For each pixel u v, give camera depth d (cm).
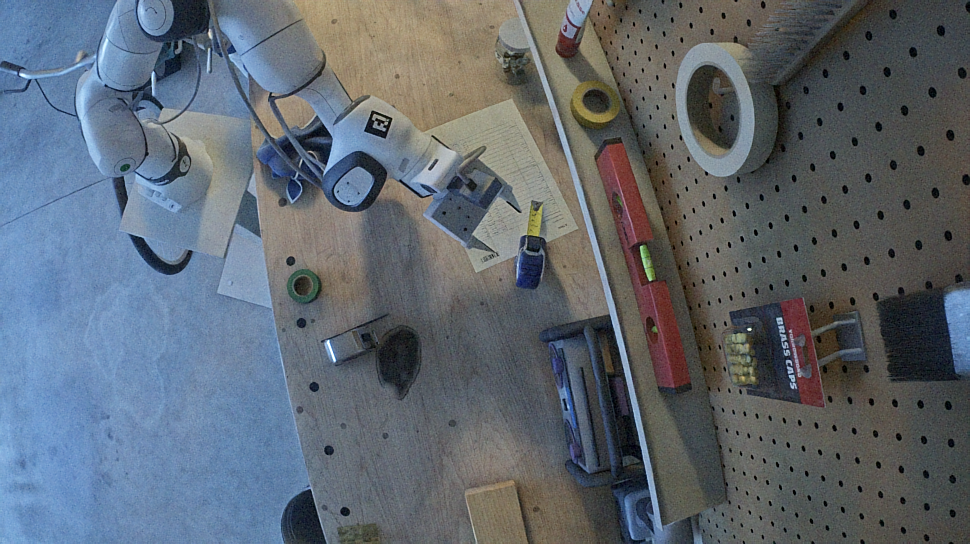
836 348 31.6
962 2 13.9
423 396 87.5
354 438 86.0
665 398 55.9
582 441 73.0
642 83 55.0
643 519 74.1
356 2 100.8
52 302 176.8
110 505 163.2
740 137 34.0
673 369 51.3
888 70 20.9
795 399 32.4
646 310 55.0
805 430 36.8
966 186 17.4
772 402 41.9
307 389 87.2
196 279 180.1
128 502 164.0
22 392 169.2
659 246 58.9
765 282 40.3
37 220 182.9
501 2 101.2
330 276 90.6
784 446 40.4
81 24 201.9
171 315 177.5
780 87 31.7
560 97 61.8
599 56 63.1
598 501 84.8
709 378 55.1
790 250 35.7
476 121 96.0
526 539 79.9
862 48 22.3
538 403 87.6
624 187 54.5
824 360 30.1
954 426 19.8
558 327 75.1
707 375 55.5
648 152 58.8
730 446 51.8
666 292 52.7
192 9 53.3
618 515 83.1
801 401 31.6
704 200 48.3
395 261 91.3
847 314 29.6
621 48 57.5
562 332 74.3
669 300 52.6
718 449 55.0
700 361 56.7
